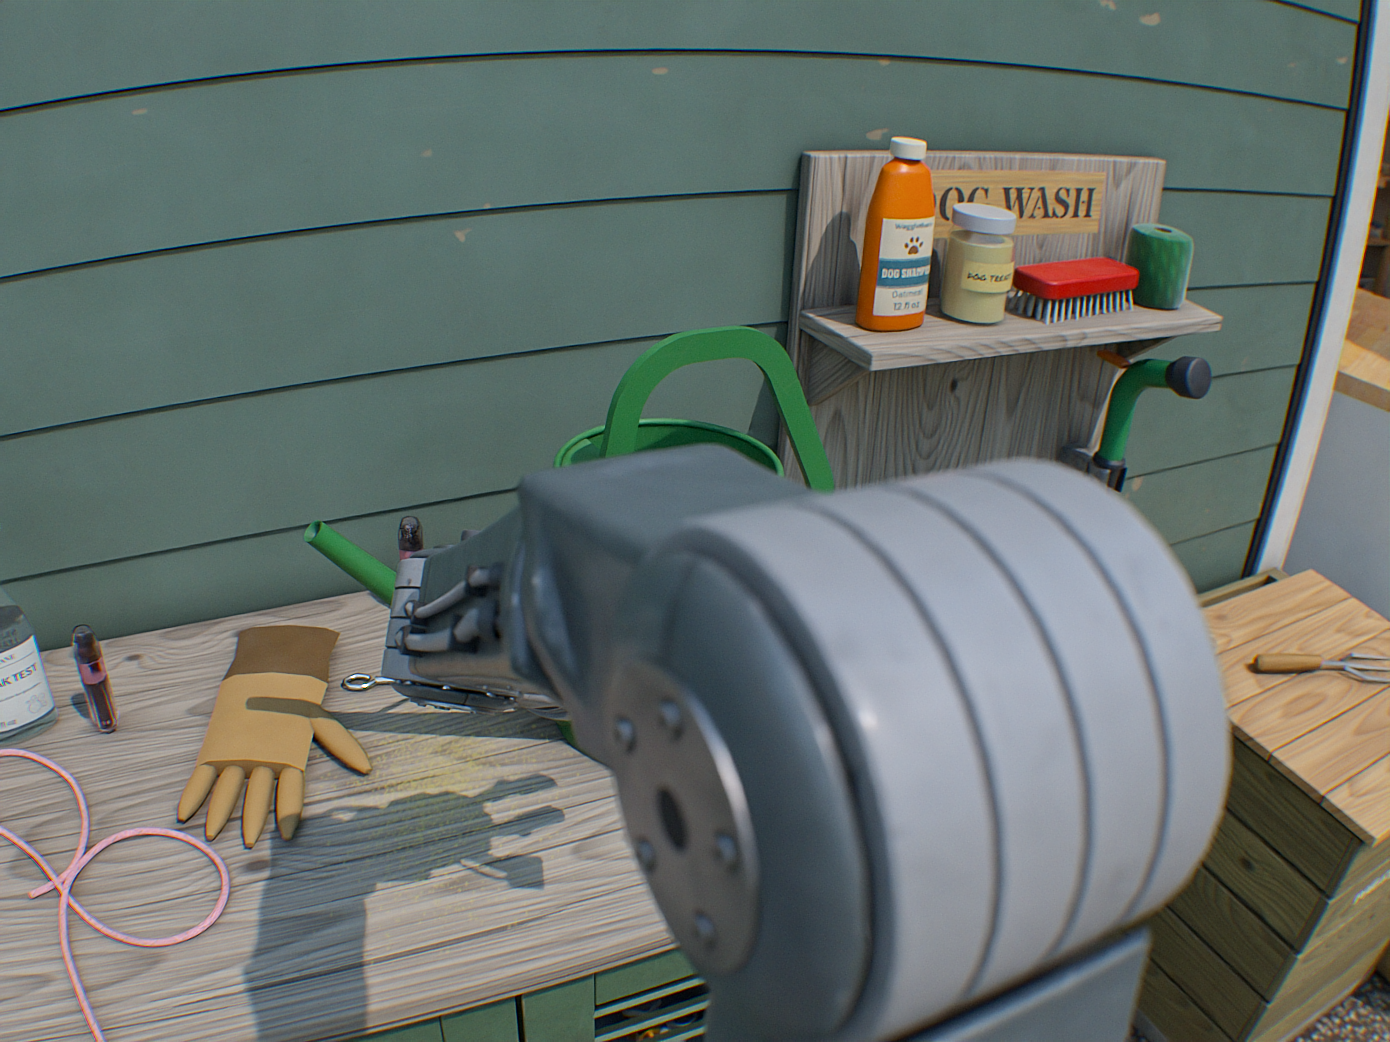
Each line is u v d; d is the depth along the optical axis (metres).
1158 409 1.507
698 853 0.185
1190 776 0.177
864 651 0.162
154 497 0.963
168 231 0.864
